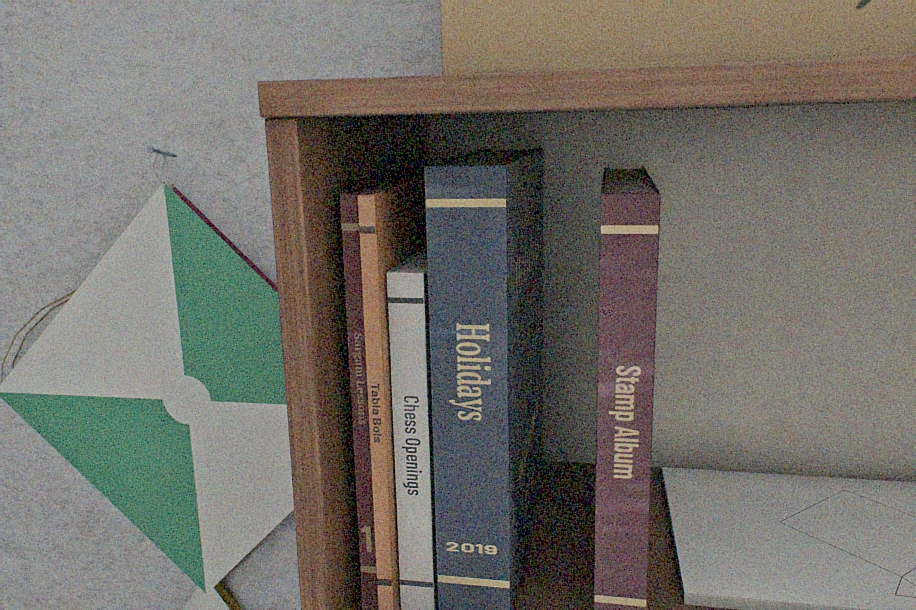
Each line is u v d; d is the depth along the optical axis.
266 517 0.788
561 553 0.579
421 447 0.474
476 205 0.430
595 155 0.664
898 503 0.626
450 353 0.453
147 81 0.734
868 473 0.680
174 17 0.716
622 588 0.463
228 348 0.753
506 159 0.508
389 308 0.458
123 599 0.878
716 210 0.655
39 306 0.813
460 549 0.480
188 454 0.788
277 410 0.758
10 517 0.882
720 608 0.512
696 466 0.708
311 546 0.462
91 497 0.855
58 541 0.877
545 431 0.729
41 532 0.878
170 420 0.783
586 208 0.675
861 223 0.636
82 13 0.732
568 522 0.622
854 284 0.648
